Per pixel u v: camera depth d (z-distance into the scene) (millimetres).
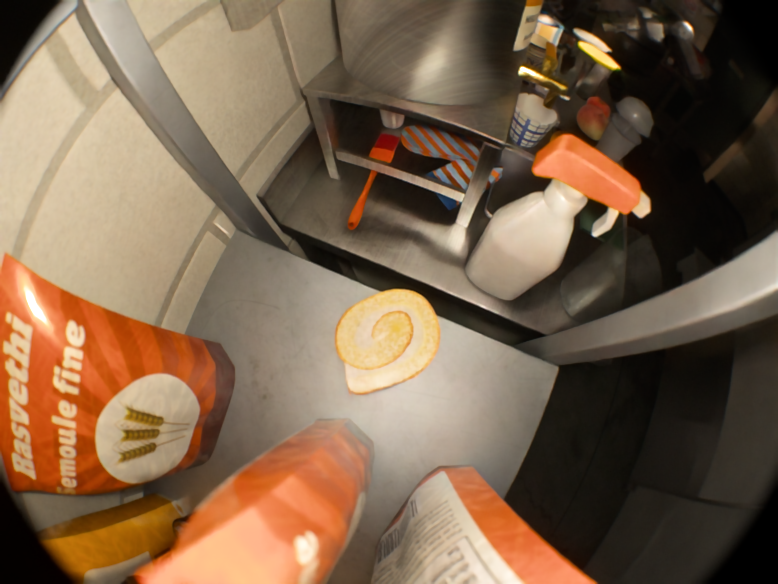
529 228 249
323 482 127
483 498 178
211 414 255
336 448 185
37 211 80
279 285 332
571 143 163
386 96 274
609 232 428
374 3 162
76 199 121
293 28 259
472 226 439
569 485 1036
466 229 437
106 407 116
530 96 423
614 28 363
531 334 412
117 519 123
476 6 147
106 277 182
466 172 461
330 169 442
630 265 1370
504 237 278
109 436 115
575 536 919
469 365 304
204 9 135
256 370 304
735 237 1379
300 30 273
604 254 425
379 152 468
